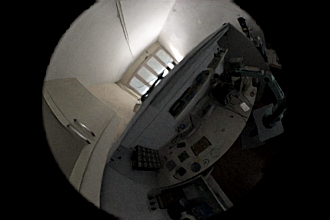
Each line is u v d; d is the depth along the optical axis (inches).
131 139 25.63
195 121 28.35
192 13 18.17
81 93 13.79
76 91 11.23
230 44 13.32
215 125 19.72
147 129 25.95
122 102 63.61
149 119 24.39
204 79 19.82
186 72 9.75
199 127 24.92
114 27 14.30
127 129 9.42
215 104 24.36
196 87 21.06
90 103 16.72
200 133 22.89
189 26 35.90
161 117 25.68
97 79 39.65
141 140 27.53
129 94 99.22
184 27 40.53
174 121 28.65
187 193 7.15
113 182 7.60
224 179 10.75
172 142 30.53
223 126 16.87
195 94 19.61
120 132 33.16
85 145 6.57
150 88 10.76
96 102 20.38
